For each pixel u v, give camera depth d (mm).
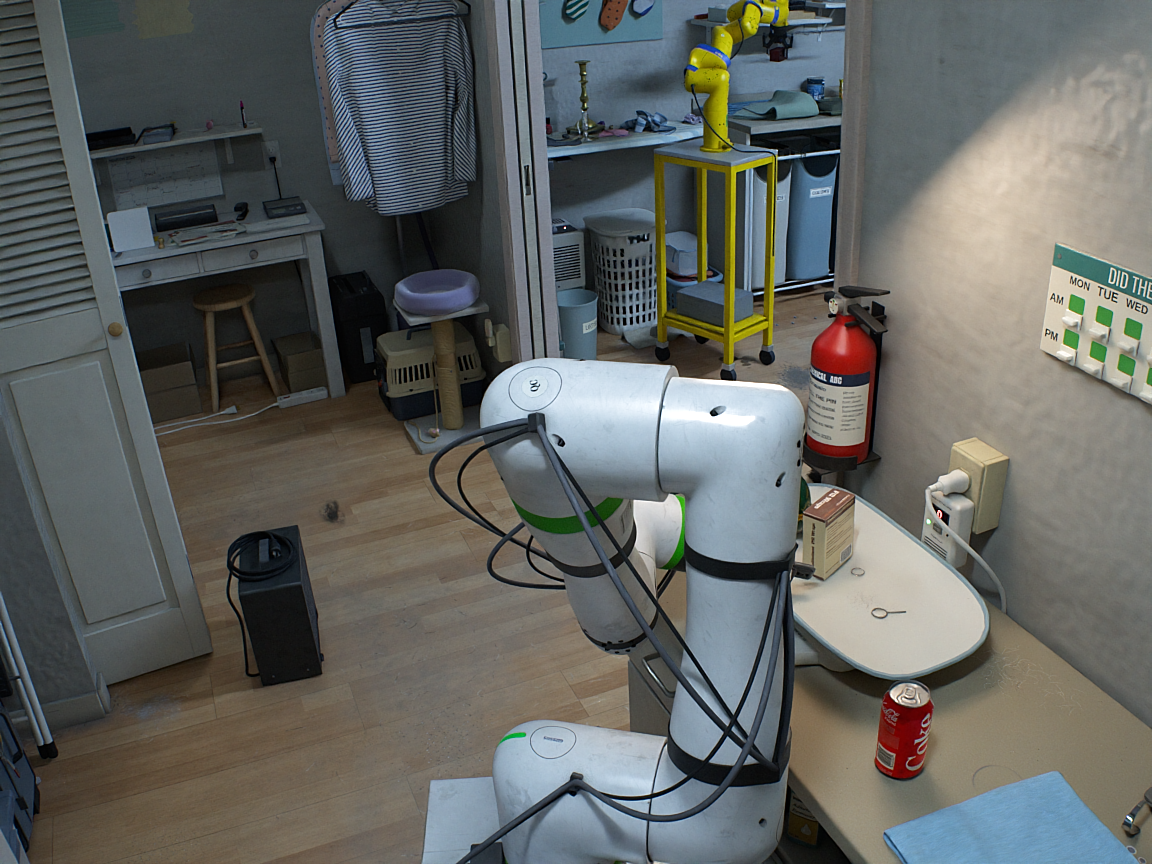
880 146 1572
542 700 2552
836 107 4585
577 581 1148
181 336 4264
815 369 1673
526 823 1030
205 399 4255
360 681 2632
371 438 3876
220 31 3833
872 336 1702
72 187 2109
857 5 1515
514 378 912
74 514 2389
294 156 4160
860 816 1183
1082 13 1151
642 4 4450
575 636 2778
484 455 3724
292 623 2559
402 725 2481
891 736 1202
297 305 4428
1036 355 1364
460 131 3480
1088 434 1305
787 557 915
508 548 3176
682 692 976
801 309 4951
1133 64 1103
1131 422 1232
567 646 2741
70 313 2209
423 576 3053
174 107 3878
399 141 3411
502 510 3379
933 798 1201
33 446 2277
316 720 2501
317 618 2844
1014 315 1387
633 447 874
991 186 1370
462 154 3513
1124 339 1199
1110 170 1174
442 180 3519
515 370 921
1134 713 1319
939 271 1513
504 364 3871
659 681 1566
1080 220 1237
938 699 1357
